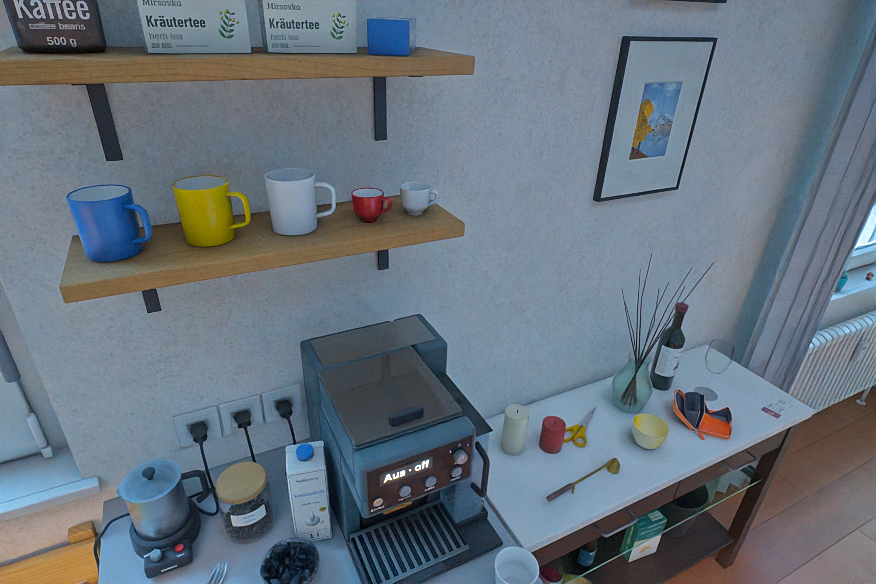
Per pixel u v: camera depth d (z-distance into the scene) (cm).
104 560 99.4
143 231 89.1
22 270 86.1
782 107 157.0
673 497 148.1
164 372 105.0
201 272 79.3
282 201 86.1
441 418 97.8
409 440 83.5
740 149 156.7
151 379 104.4
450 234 97.2
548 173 127.3
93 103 79.9
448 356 139.2
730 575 196.8
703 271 176.1
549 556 129.4
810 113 164.6
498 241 129.6
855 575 198.4
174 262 79.0
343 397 102.4
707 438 150.3
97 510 111.8
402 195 98.0
